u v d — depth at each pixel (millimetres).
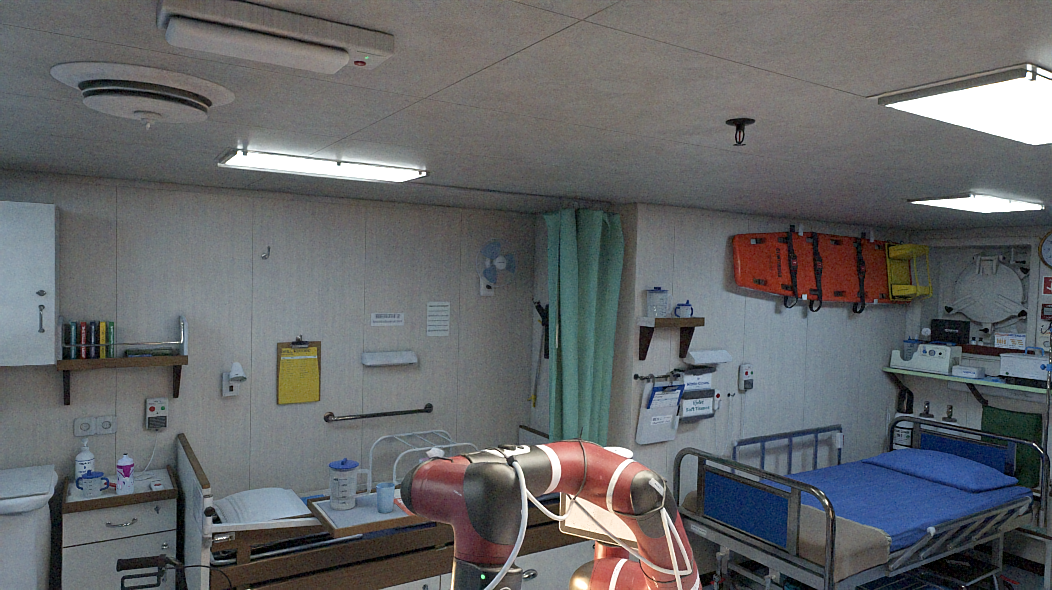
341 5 1019
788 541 3114
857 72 1278
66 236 3127
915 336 4816
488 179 2881
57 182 3100
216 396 3493
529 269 4463
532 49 1193
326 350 3781
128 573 2965
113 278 3231
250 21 1017
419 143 2107
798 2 963
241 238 3521
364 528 2511
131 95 1409
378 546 3014
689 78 1342
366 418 3922
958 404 4744
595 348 3602
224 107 1702
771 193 3095
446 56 1246
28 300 2764
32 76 1471
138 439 3318
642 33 1101
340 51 1101
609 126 1792
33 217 2760
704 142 1971
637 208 3623
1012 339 4479
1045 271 4317
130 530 2961
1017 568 4430
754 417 4202
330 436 3816
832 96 1447
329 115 1756
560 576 3555
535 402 4465
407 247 4005
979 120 1558
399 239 3977
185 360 3216
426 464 1015
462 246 4196
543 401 4386
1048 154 2025
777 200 3362
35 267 2771
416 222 4028
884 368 4896
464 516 914
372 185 3202
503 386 4400
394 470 3539
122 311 3257
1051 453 4290
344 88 1488
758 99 1485
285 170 2751
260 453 3621
